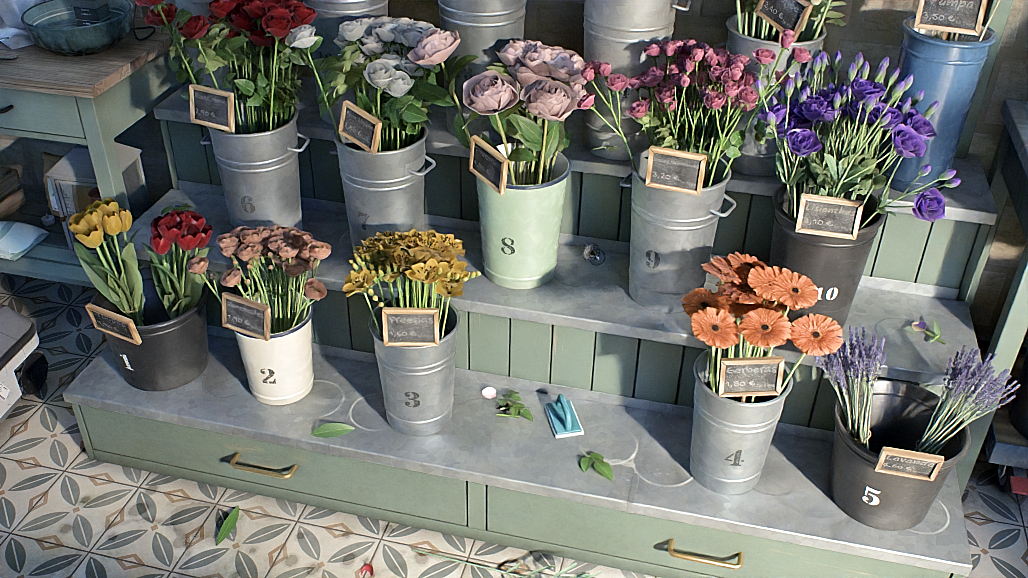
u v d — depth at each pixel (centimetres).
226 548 211.3
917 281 214.8
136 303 221.5
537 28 235.9
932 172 203.2
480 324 216.2
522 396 221.0
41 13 240.4
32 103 227.6
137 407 216.2
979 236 205.6
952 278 212.3
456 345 203.7
